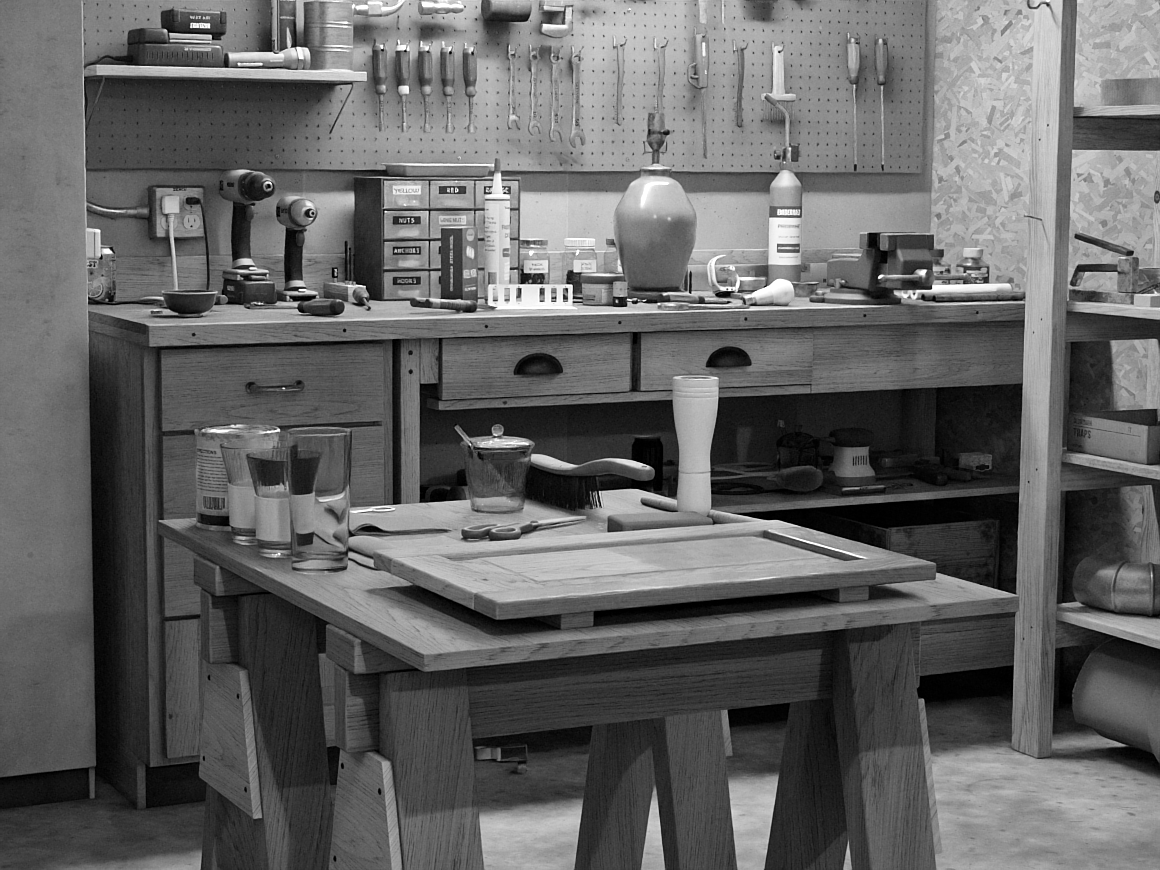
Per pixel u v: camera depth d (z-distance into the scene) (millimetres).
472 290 4498
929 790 2624
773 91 5131
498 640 2243
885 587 2540
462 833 2361
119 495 4174
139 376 4019
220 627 2775
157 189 4518
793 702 2706
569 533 2888
